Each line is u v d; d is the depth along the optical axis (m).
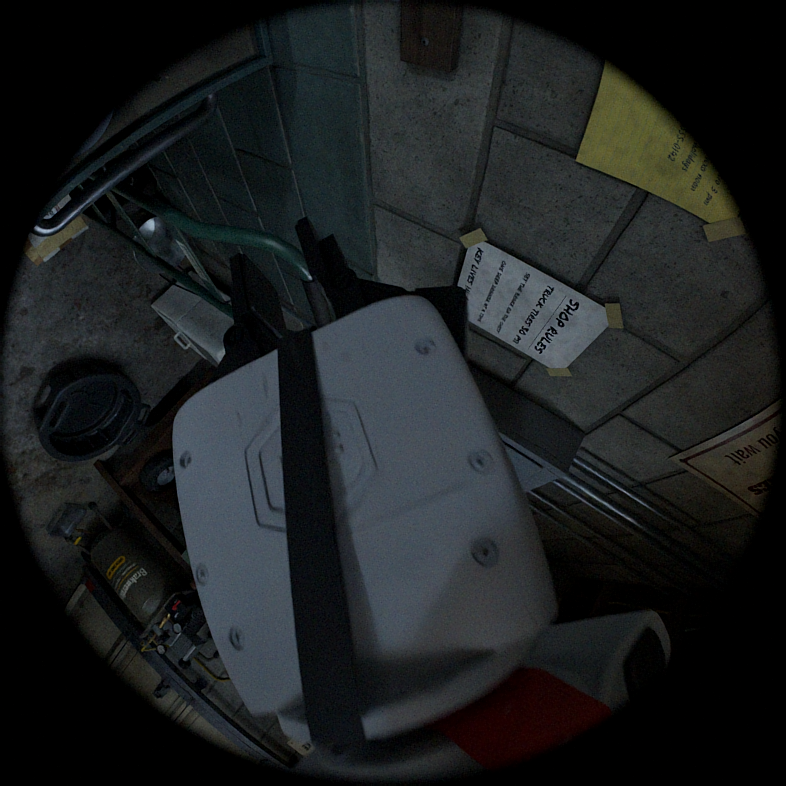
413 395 0.091
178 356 1.791
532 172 0.416
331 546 0.075
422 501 0.080
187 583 1.949
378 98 0.452
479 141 0.425
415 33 0.329
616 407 0.662
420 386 0.092
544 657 0.109
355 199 0.650
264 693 0.075
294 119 0.570
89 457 1.416
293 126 0.585
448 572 0.074
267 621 0.079
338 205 0.693
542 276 0.524
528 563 0.073
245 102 0.596
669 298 0.425
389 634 0.071
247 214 0.947
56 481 1.456
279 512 0.088
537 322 0.606
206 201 1.033
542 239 0.484
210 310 1.428
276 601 0.080
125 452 1.788
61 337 1.194
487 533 0.075
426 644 0.069
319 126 0.553
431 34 0.322
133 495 1.615
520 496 0.081
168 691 1.654
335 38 0.404
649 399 0.583
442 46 0.328
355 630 0.073
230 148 0.742
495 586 0.071
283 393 0.098
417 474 0.083
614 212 0.390
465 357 0.120
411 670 0.068
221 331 1.382
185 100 0.364
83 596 1.854
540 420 0.798
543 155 0.390
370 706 0.066
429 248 0.638
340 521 0.084
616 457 0.781
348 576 0.077
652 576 1.199
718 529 0.717
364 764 0.060
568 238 0.457
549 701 0.067
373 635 0.072
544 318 0.589
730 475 0.569
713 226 0.315
